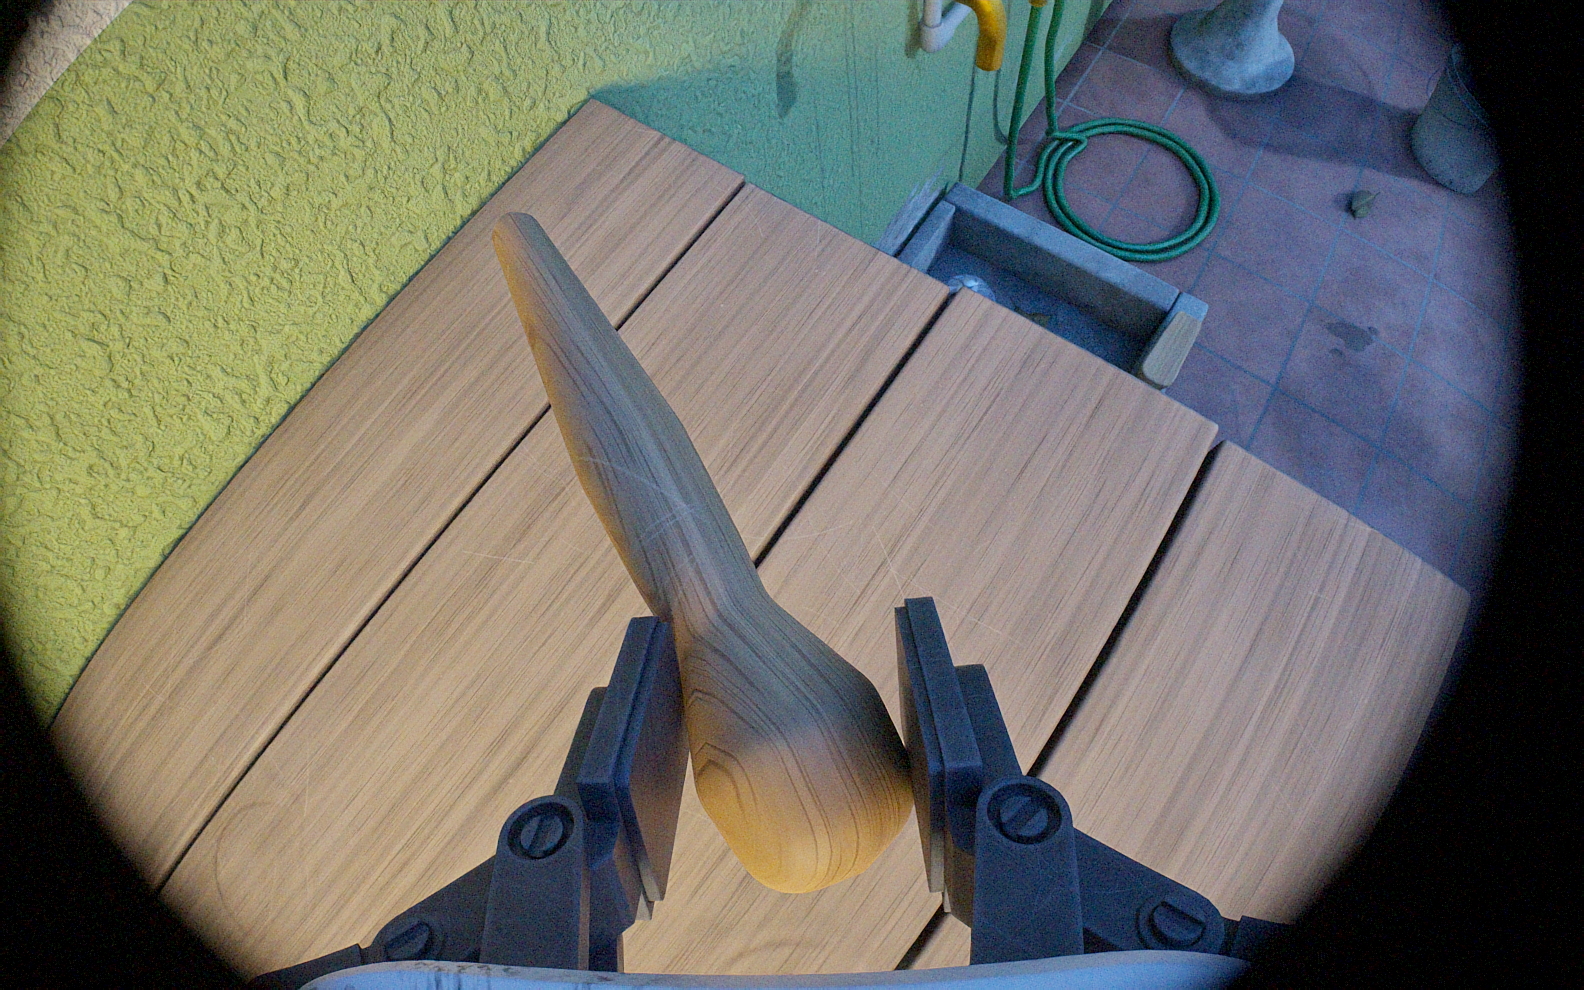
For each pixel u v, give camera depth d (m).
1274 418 1.078
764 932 0.235
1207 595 0.256
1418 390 1.041
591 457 0.151
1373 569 0.245
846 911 0.233
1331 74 1.349
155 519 0.351
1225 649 0.246
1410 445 1.007
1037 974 0.051
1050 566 0.273
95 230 0.263
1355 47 1.370
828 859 0.104
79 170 0.247
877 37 0.736
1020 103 1.054
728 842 0.116
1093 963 0.051
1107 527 0.275
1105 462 0.286
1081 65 1.475
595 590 0.303
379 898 0.260
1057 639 0.261
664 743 0.116
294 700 0.305
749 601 0.134
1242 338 1.147
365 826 0.274
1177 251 1.224
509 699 0.289
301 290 0.363
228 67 0.278
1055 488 0.286
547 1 0.395
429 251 0.421
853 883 0.237
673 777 0.119
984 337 0.321
